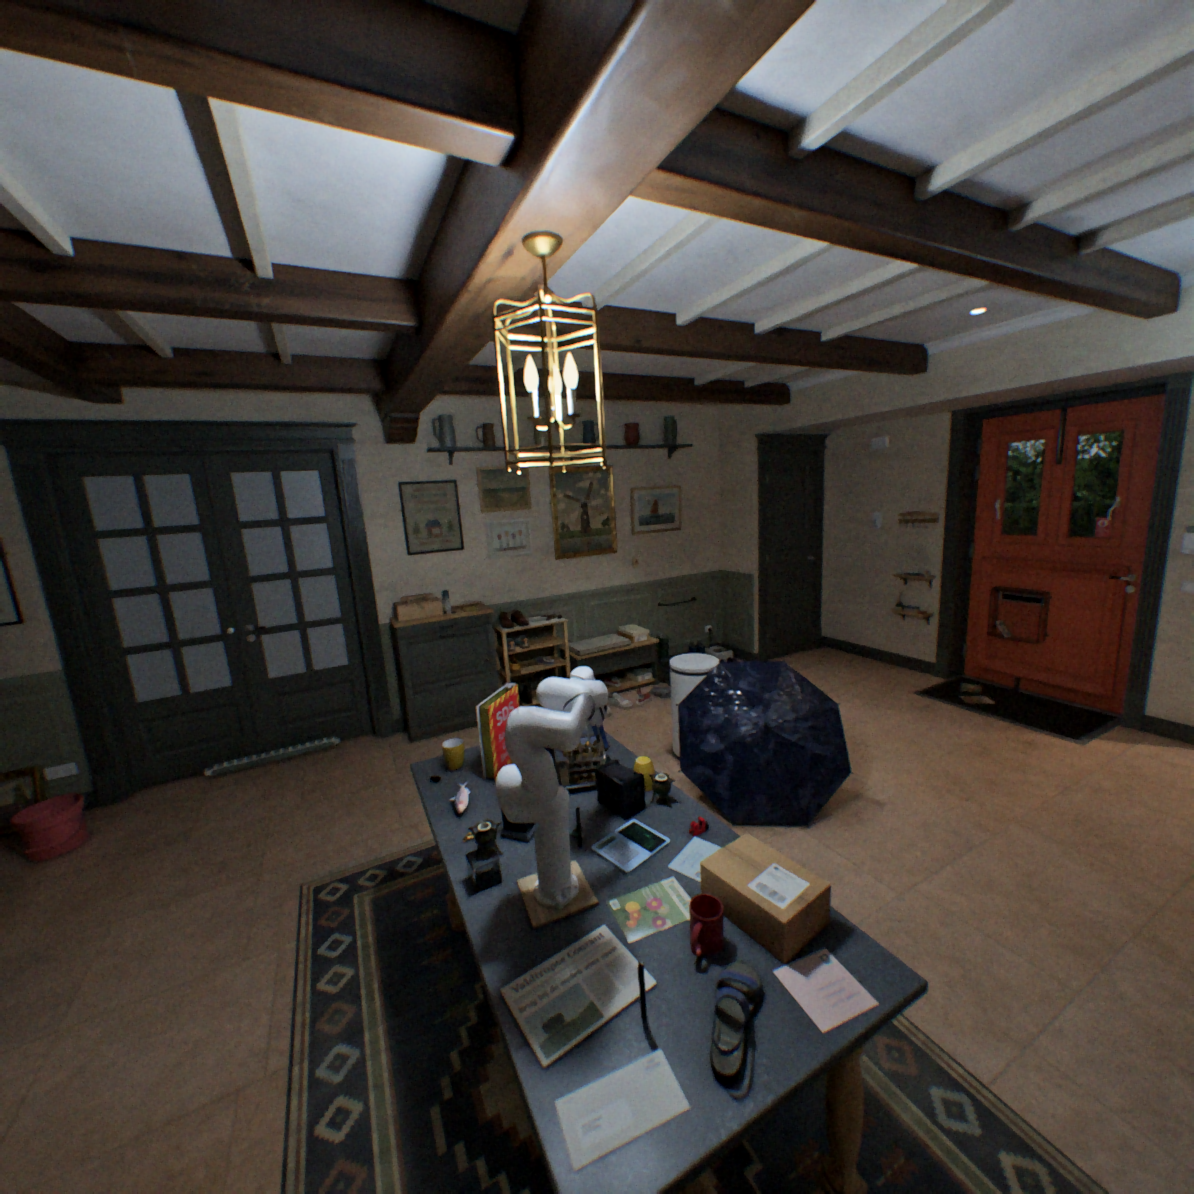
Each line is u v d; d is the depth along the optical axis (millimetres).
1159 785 3043
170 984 2136
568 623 5017
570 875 1422
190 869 2834
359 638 4256
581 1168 852
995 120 1426
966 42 1162
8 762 3298
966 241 1842
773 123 1384
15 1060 1868
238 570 3815
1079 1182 1373
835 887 2429
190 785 3736
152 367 2825
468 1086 1689
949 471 4545
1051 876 2415
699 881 1461
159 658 3685
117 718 3582
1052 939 2092
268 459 3808
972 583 4687
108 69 879
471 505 4430
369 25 954
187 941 2349
